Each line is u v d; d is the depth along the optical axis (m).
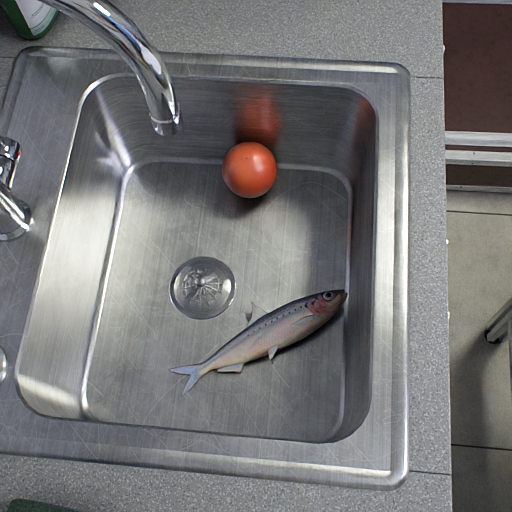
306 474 0.612
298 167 0.942
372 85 0.785
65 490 0.620
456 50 1.716
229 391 0.821
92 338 0.854
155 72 0.455
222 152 0.934
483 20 1.751
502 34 1.730
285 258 0.889
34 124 0.784
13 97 0.800
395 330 0.664
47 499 0.617
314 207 0.917
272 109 0.840
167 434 0.634
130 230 0.916
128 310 0.869
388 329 0.665
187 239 0.906
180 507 0.609
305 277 0.876
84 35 0.838
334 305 0.824
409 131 0.757
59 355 0.763
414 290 0.683
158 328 0.857
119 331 0.858
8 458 0.634
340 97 0.806
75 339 0.806
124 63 0.815
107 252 0.898
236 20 0.837
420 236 0.707
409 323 0.669
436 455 0.618
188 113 0.863
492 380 1.536
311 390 0.817
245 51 0.817
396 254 0.696
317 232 0.902
